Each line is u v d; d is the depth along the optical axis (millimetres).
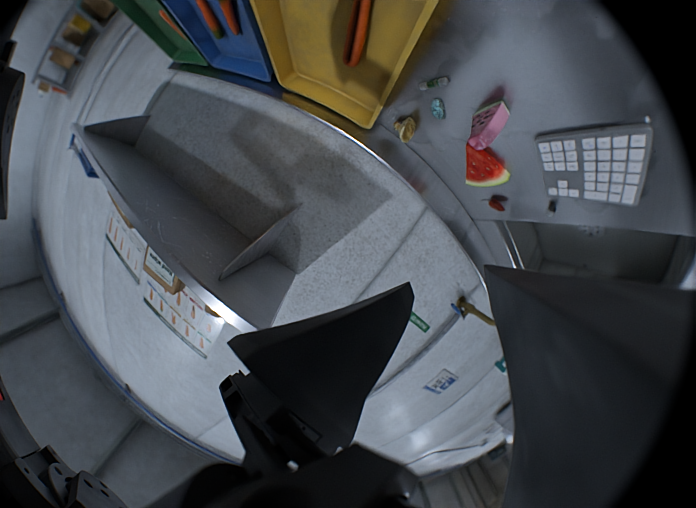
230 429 767
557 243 199
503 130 110
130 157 272
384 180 394
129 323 588
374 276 454
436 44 72
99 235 474
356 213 419
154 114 338
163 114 342
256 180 409
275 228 331
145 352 632
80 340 767
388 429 677
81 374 817
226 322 514
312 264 454
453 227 387
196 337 542
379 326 57
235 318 190
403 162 359
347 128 346
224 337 531
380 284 458
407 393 576
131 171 229
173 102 330
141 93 296
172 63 253
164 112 340
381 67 163
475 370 551
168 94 317
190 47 207
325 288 468
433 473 1467
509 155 133
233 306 193
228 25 130
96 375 841
